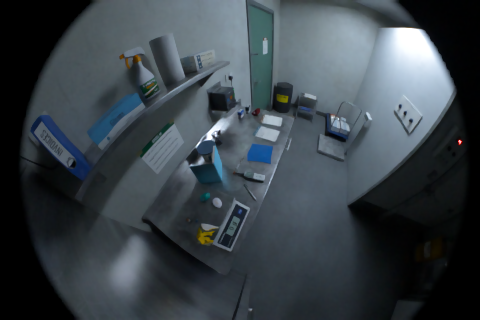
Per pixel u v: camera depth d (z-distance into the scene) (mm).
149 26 281
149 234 682
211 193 741
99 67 210
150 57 396
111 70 266
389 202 1013
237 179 892
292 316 837
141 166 610
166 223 734
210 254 629
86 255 132
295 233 1435
